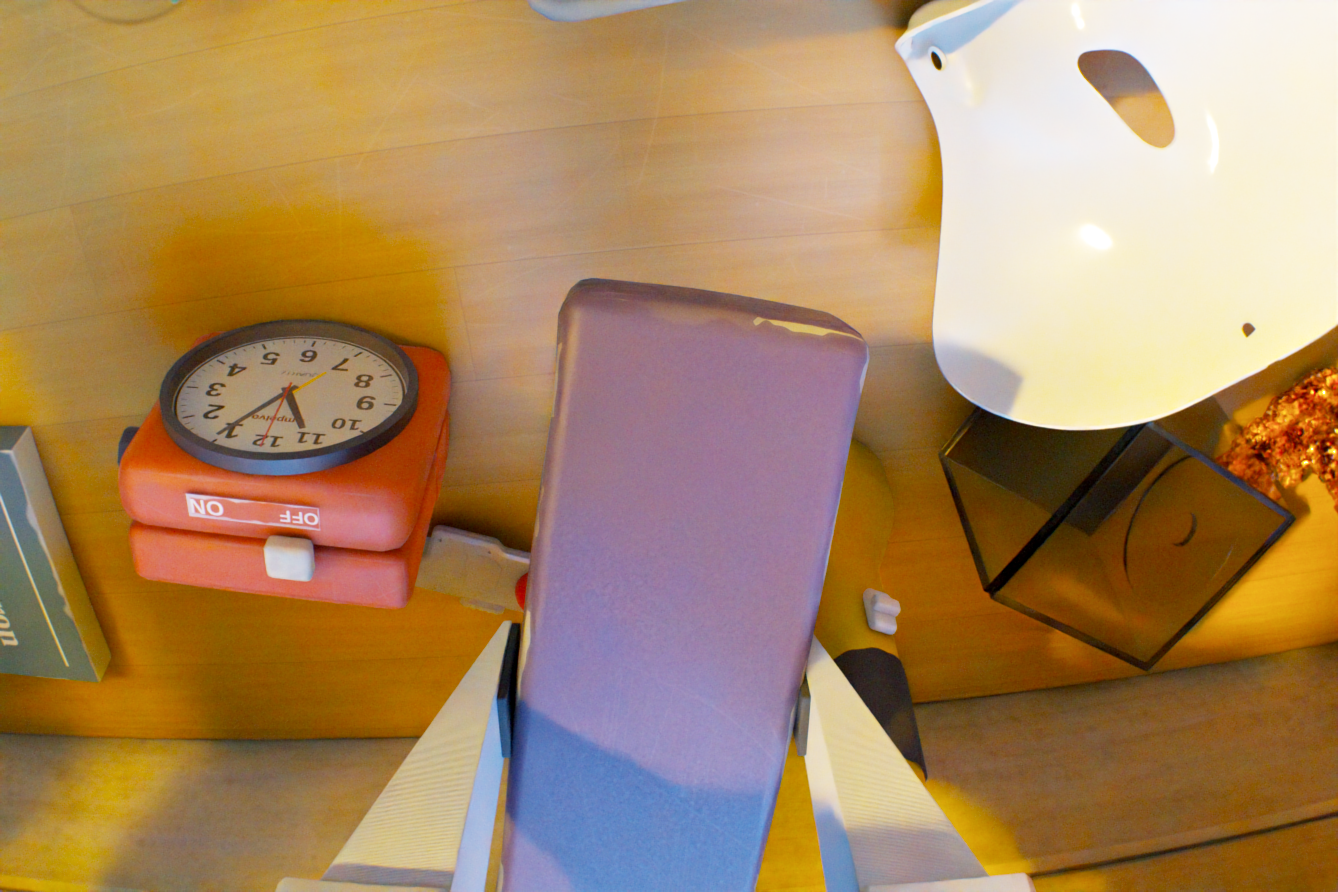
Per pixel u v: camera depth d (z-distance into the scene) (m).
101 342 0.376
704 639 0.234
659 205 0.352
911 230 0.356
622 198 0.350
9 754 0.499
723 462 0.226
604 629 0.233
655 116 0.335
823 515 0.229
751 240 0.359
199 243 0.356
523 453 0.404
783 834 0.439
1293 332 0.275
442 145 0.339
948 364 0.334
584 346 0.219
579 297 0.220
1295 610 0.456
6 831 0.457
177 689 0.477
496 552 0.413
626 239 0.358
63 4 0.305
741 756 0.241
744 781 0.243
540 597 0.232
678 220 0.355
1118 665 0.471
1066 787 0.439
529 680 0.236
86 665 0.445
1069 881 0.401
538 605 0.232
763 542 0.230
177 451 0.309
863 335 0.378
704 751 0.241
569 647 0.234
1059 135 0.312
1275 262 0.280
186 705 0.483
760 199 0.351
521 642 0.242
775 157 0.343
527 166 0.344
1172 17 0.280
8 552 0.409
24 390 0.387
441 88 0.329
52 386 0.386
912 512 0.421
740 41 0.322
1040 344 0.327
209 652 0.463
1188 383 0.299
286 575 0.311
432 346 0.380
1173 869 0.396
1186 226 0.301
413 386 0.341
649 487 0.226
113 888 0.431
